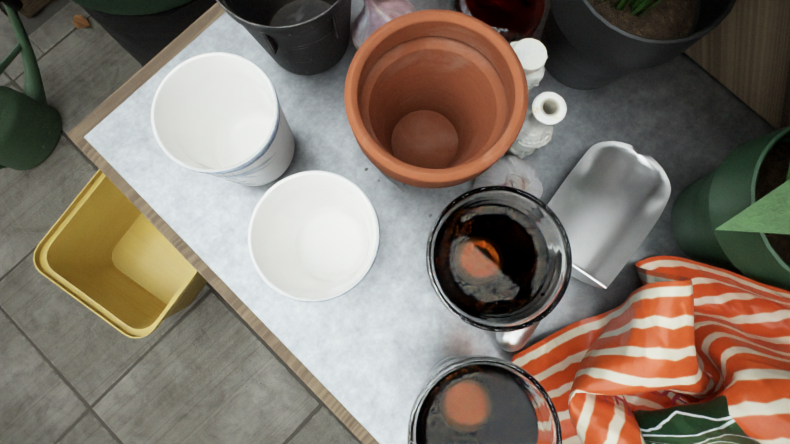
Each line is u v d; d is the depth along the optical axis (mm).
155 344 1142
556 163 337
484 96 276
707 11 273
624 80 348
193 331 1146
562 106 264
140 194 330
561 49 306
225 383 1128
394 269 324
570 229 326
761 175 268
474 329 318
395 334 317
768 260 238
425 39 265
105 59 1257
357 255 314
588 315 320
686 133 342
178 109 269
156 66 347
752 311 288
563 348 310
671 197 335
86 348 1137
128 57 1259
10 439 1101
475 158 256
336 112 341
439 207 331
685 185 336
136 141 336
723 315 297
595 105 345
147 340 1142
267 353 1141
